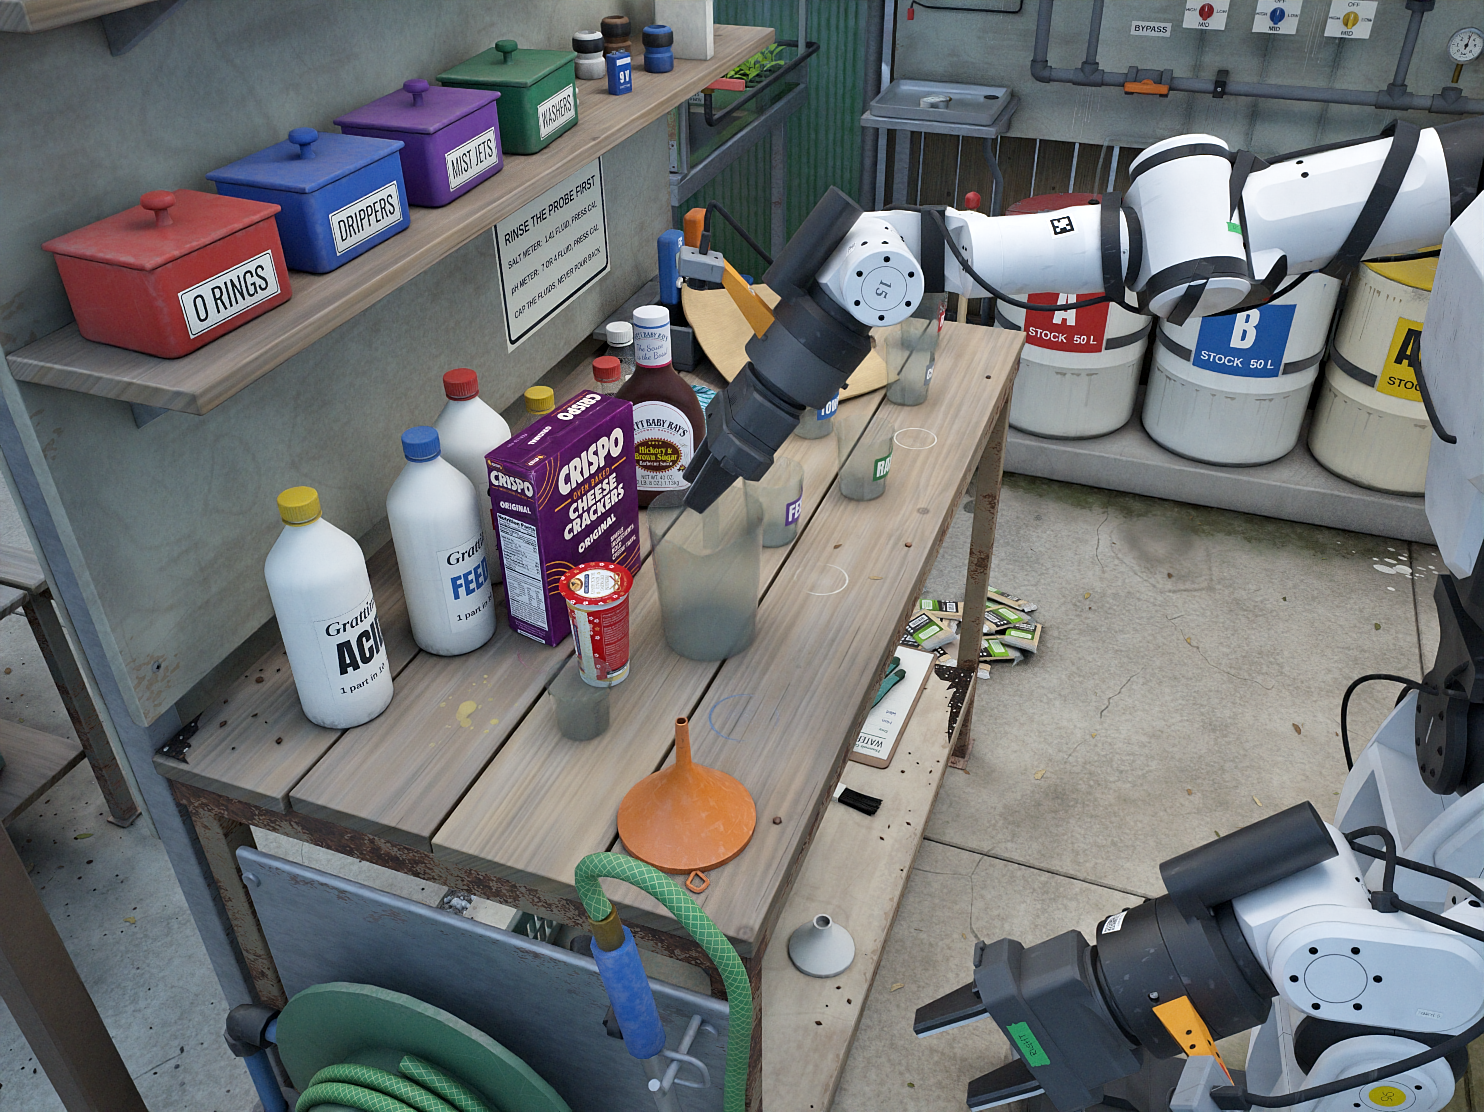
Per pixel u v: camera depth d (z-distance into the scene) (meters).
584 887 0.867
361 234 1.054
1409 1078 1.081
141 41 0.969
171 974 1.971
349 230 1.039
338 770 1.129
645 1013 0.933
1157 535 2.958
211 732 1.174
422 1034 1.087
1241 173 0.987
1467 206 0.934
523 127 1.272
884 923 1.765
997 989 0.779
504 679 1.231
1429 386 0.895
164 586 1.105
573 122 1.368
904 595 1.337
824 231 1.003
